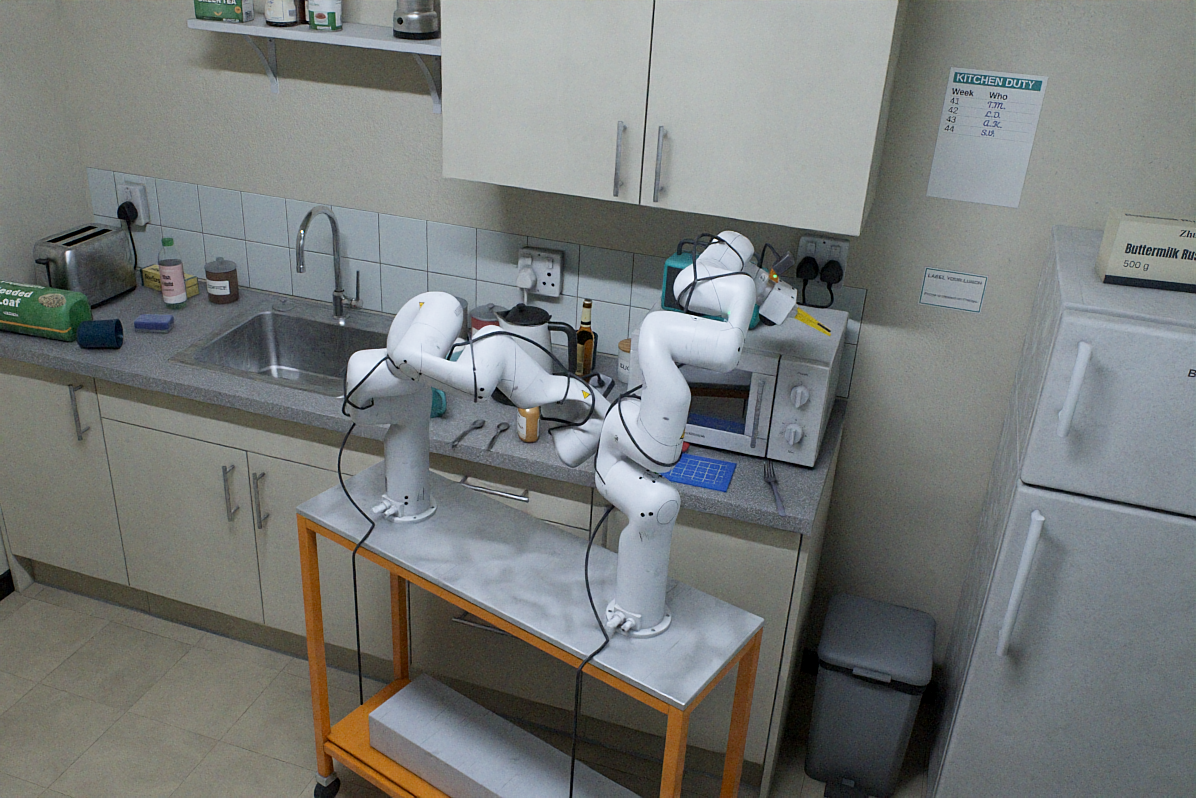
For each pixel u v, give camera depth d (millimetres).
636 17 2372
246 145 3229
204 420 2928
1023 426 2341
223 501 3031
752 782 2902
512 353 2010
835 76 2287
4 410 3174
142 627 3388
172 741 2976
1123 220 2153
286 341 3304
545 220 3008
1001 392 2785
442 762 2527
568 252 3022
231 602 3193
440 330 2011
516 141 2584
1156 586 2217
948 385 2823
